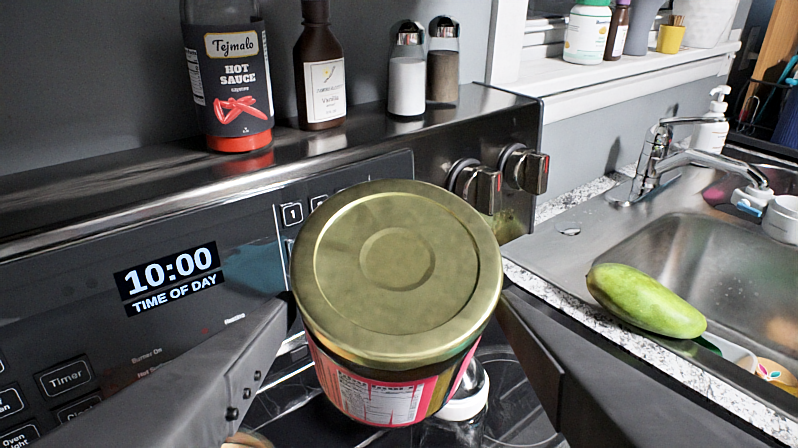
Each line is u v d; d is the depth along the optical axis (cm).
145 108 40.1
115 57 37.2
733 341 85.3
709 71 115.2
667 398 9.1
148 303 32.1
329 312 15.2
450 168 47.8
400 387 16.6
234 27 32.4
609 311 60.1
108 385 32.1
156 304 32.5
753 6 121.8
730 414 49.0
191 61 33.7
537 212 86.0
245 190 34.6
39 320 28.2
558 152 86.2
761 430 47.0
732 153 112.9
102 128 38.6
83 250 28.6
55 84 35.3
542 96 73.4
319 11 38.4
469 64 63.0
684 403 8.9
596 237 78.4
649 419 8.3
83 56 35.8
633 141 105.0
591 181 98.6
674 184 97.9
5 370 27.6
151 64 39.1
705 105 125.9
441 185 47.7
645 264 87.7
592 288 60.5
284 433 45.2
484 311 15.6
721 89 100.2
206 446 9.2
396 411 19.0
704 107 126.0
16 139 35.1
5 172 35.4
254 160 36.6
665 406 8.8
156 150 37.9
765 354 82.6
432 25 47.5
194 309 34.5
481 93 56.0
